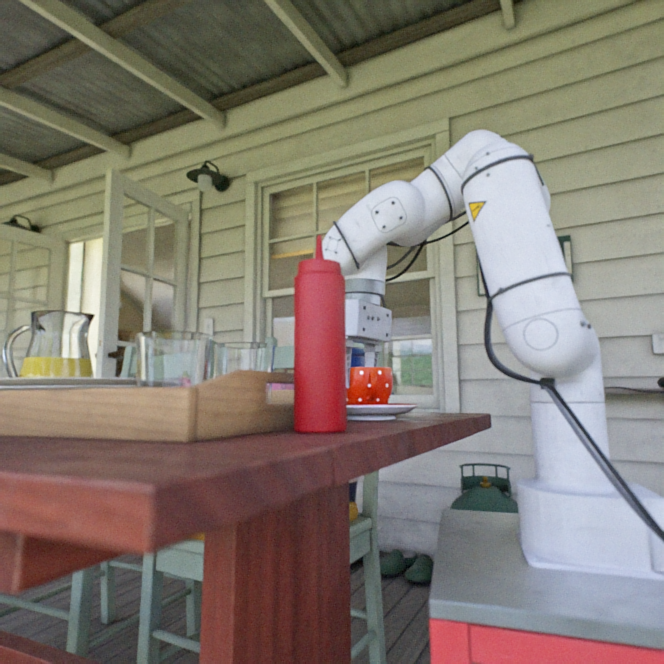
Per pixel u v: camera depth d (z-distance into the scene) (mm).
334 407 471
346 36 2579
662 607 431
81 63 2727
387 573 2058
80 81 2888
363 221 684
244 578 529
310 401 469
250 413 459
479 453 2279
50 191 4078
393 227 672
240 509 256
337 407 473
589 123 2221
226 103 3088
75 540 224
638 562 502
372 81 2721
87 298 4063
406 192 664
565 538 524
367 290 737
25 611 1826
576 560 517
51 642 1593
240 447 346
